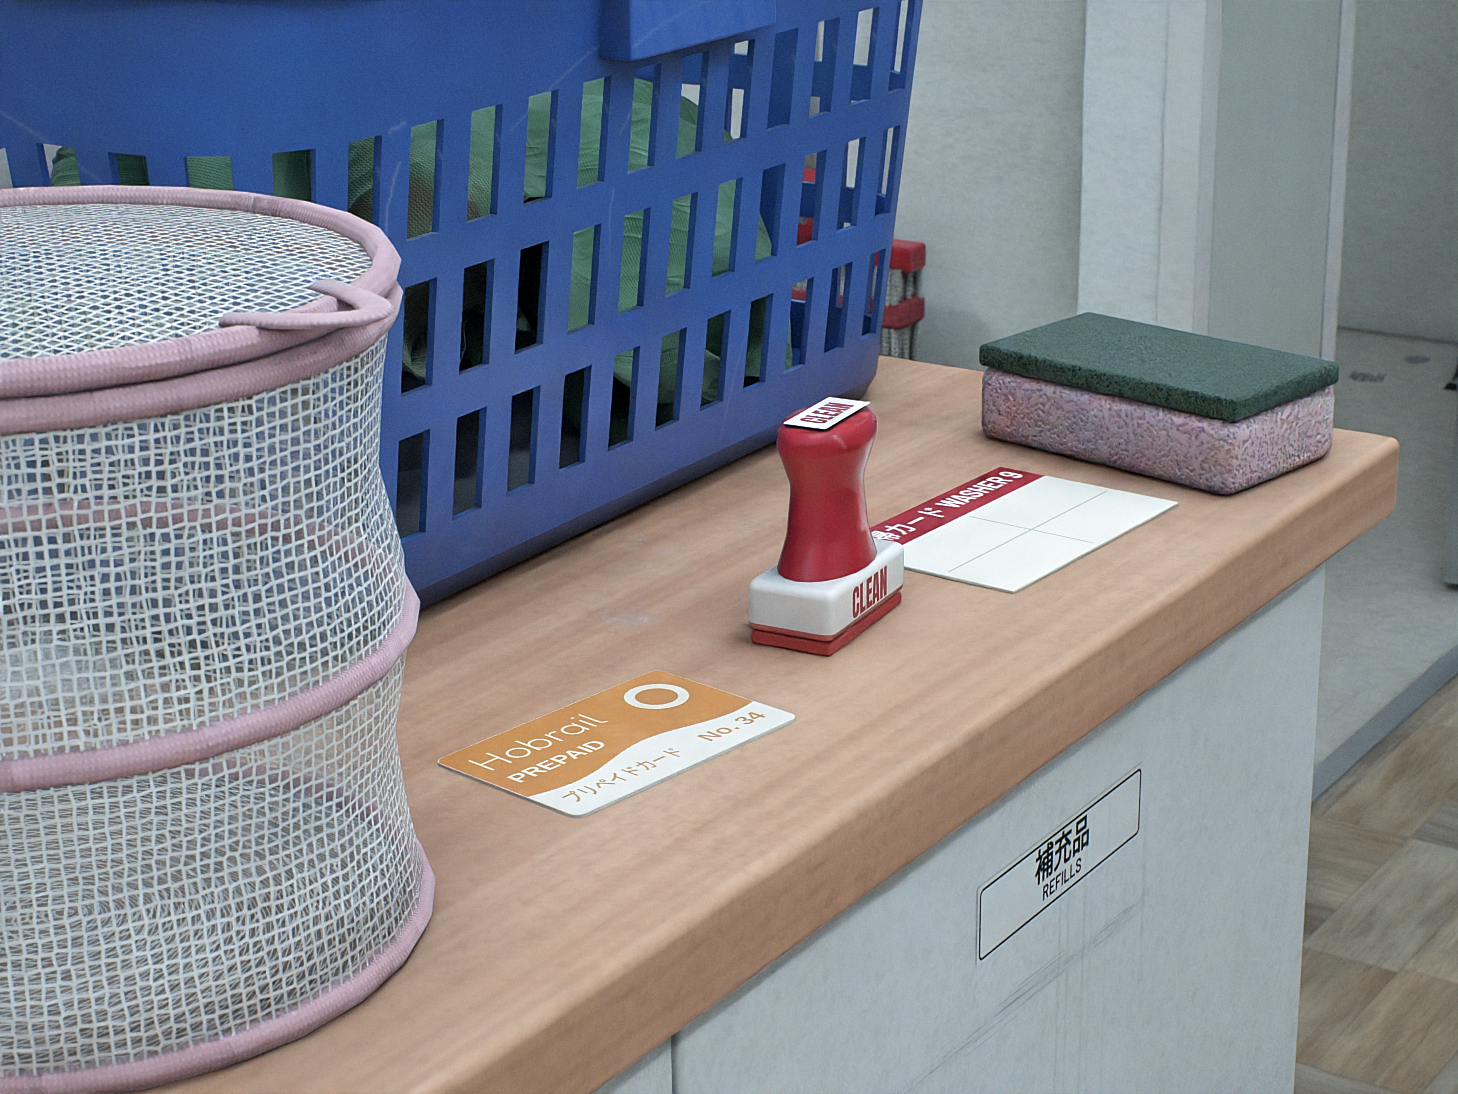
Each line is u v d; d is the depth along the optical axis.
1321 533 0.943
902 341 2.455
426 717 0.759
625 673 0.788
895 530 0.899
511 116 0.792
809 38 0.921
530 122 0.965
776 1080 0.735
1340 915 2.494
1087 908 0.886
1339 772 2.786
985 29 2.388
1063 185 2.389
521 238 0.813
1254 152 2.232
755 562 0.875
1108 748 0.878
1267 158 2.256
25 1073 0.567
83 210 0.669
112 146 0.725
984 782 0.760
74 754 0.545
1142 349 0.978
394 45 0.738
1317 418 0.955
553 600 0.845
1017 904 0.841
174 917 0.569
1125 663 0.826
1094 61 2.172
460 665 0.795
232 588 0.556
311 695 0.574
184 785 0.558
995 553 0.877
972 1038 0.832
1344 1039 2.283
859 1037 0.771
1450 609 3.226
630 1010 0.629
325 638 0.791
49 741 0.544
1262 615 0.968
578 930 0.638
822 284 0.977
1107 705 0.820
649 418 0.903
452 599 0.847
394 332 0.774
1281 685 0.995
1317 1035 2.290
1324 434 0.961
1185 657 0.863
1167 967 0.952
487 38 0.772
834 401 0.813
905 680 0.780
